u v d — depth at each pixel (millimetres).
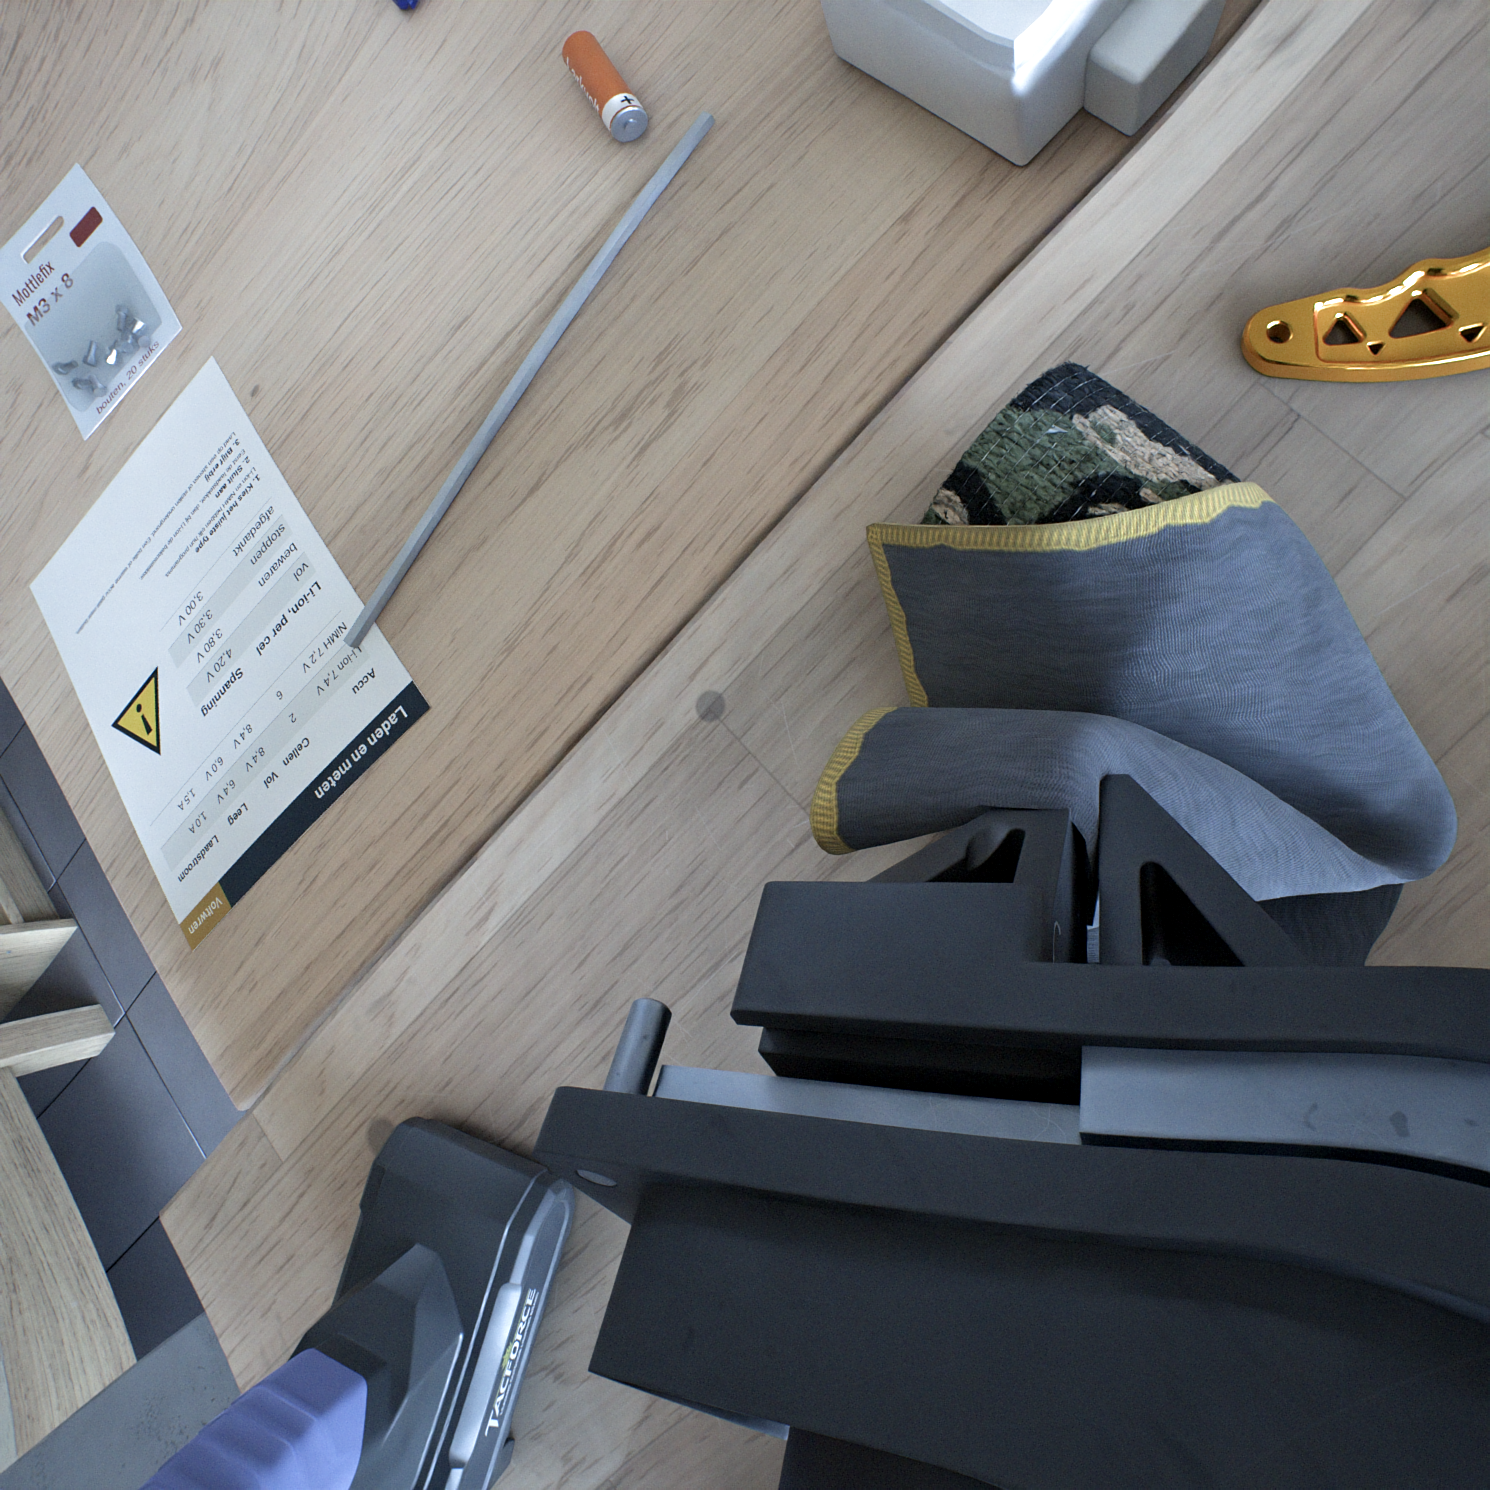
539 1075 235
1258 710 154
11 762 1596
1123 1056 79
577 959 235
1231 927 107
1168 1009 78
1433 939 174
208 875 344
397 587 327
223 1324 263
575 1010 234
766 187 294
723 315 294
